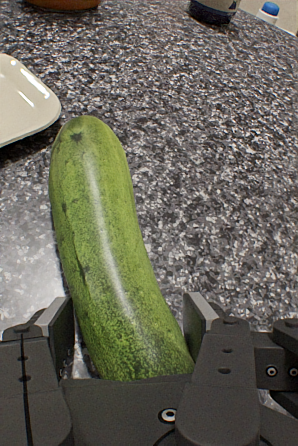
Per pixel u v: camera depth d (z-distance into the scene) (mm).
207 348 68
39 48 288
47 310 114
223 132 265
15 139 190
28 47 286
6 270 155
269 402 143
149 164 222
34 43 293
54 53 287
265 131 281
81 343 143
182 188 215
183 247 187
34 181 192
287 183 243
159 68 308
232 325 93
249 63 366
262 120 291
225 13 404
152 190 208
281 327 89
